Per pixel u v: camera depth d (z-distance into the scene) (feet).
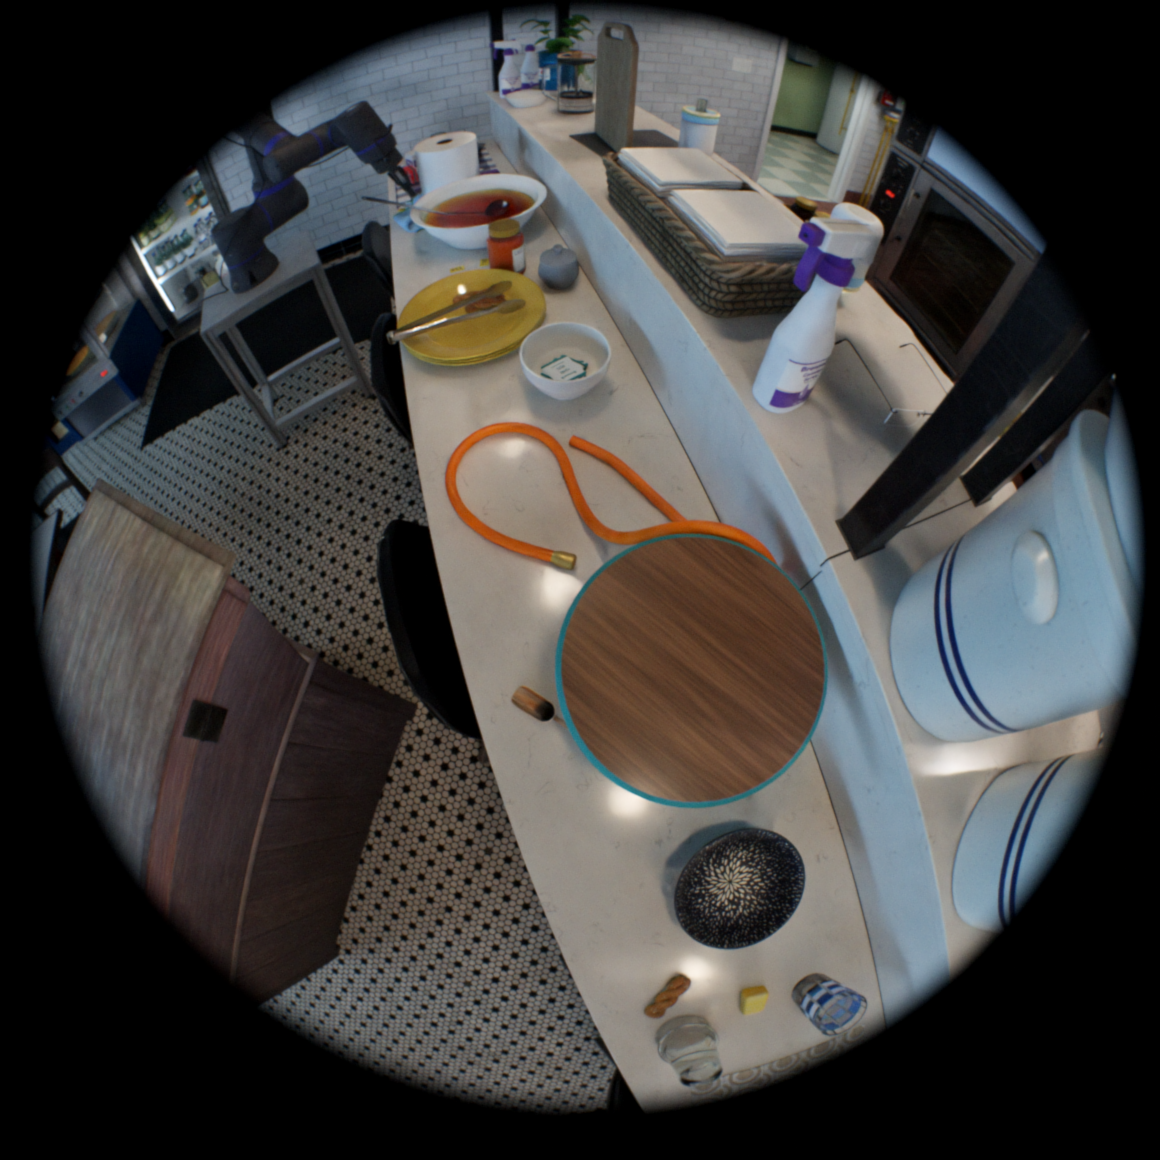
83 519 1.872
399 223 3.288
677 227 1.631
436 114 5.783
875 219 1.493
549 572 2.161
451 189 3.094
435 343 2.598
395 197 3.606
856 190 9.219
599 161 2.483
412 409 2.502
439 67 4.824
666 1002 1.392
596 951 1.536
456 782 4.518
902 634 1.232
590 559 2.187
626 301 2.476
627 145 2.356
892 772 1.320
